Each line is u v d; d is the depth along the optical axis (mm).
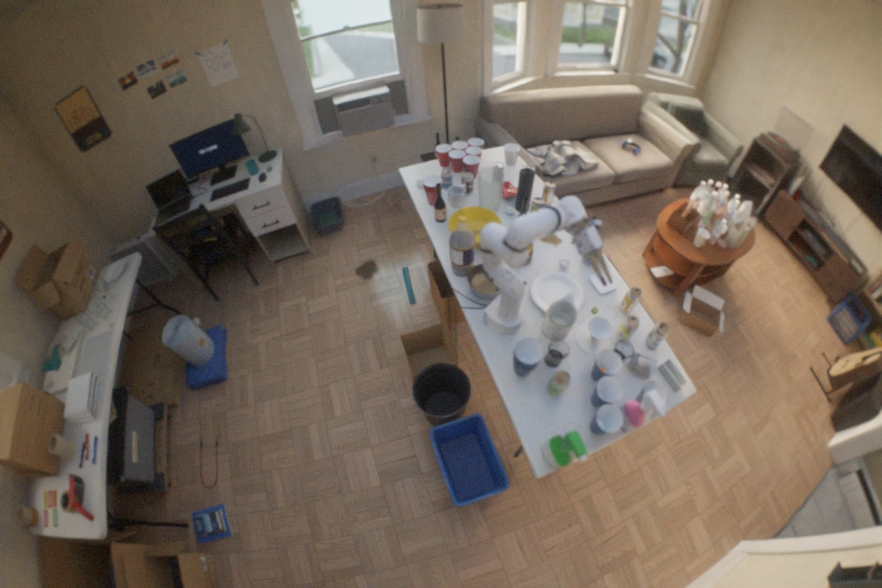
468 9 1983
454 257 1419
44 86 1164
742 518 1257
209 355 2033
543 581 1293
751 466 1426
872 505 846
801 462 1332
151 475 1491
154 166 2085
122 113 1659
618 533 1385
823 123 1734
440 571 1374
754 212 2658
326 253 2676
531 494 1578
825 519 1037
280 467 1725
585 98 2557
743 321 2024
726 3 2072
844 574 369
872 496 858
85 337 1449
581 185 2420
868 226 1571
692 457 1551
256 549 1431
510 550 1413
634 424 980
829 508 1068
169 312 2442
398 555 1433
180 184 2062
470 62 2344
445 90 2274
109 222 2220
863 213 1596
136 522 1142
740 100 2596
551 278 1458
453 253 1403
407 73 2291
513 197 1806
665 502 1434
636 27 2614
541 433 1098
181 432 1838
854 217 1709
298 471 1713
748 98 2483
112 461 1261
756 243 2471
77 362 1338
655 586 1163
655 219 2695
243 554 1406
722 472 1455
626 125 2832
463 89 2526
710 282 2155
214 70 1766
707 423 1651
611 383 1095
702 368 1867
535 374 1229
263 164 2254
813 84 1659
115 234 2332
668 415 1727
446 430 1617
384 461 1741
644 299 2224
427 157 2599
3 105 995
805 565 610
